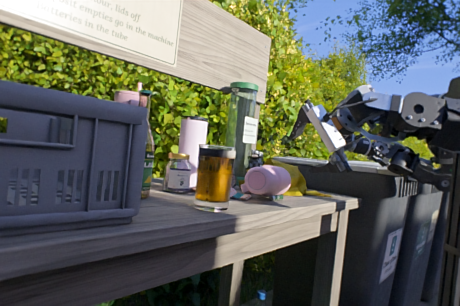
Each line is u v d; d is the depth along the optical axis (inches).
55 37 27.97
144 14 34.45
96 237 14.58
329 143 22.27
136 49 34.09
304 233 33.69
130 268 17.75
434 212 76.91
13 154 13.11
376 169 42.72
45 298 14.45
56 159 14.35
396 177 41.89
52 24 27.68
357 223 44.87
